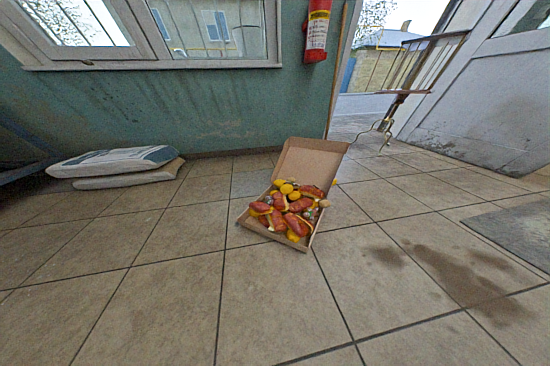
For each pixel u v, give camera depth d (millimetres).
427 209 675
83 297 422
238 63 875
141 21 690
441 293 405
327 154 696
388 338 337
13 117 811
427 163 1061
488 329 344
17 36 659
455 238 546
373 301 395
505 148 872
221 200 777
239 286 434
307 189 644
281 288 426
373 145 1408
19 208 766
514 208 657
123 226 642
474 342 328
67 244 573
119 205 763
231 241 563
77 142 973
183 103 910
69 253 540
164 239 580
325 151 702
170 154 983
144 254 528
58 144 961
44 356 329
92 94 797
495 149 909
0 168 780
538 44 715
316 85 972
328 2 627
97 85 772
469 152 1021
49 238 600
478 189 789
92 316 385
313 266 476
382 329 349
